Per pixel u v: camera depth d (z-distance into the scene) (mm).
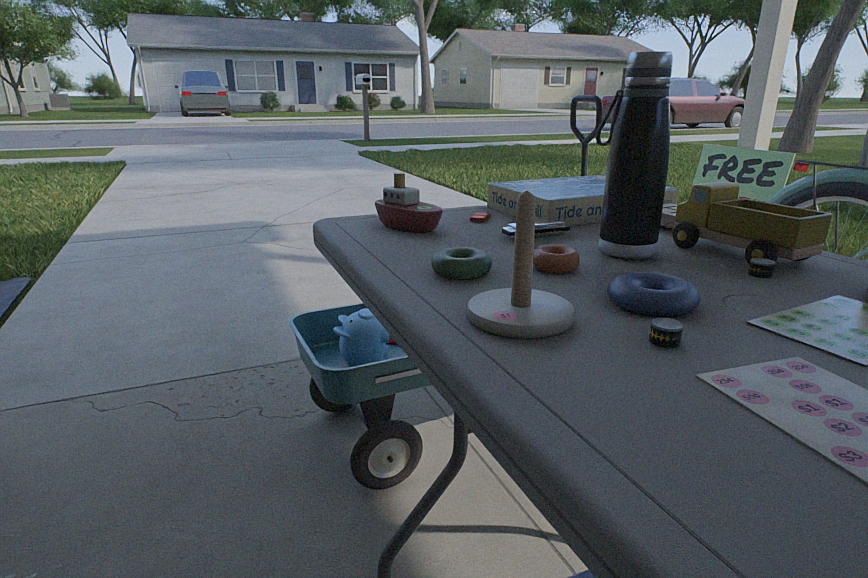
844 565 253
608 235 712
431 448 1574
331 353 1576
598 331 499
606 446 337
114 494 1392
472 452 1557
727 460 325
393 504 1361
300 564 1187
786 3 2257
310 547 1232
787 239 646
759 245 665
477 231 855
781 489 301
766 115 2408
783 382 409
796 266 687
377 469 1382
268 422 1696
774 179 2346
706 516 282
